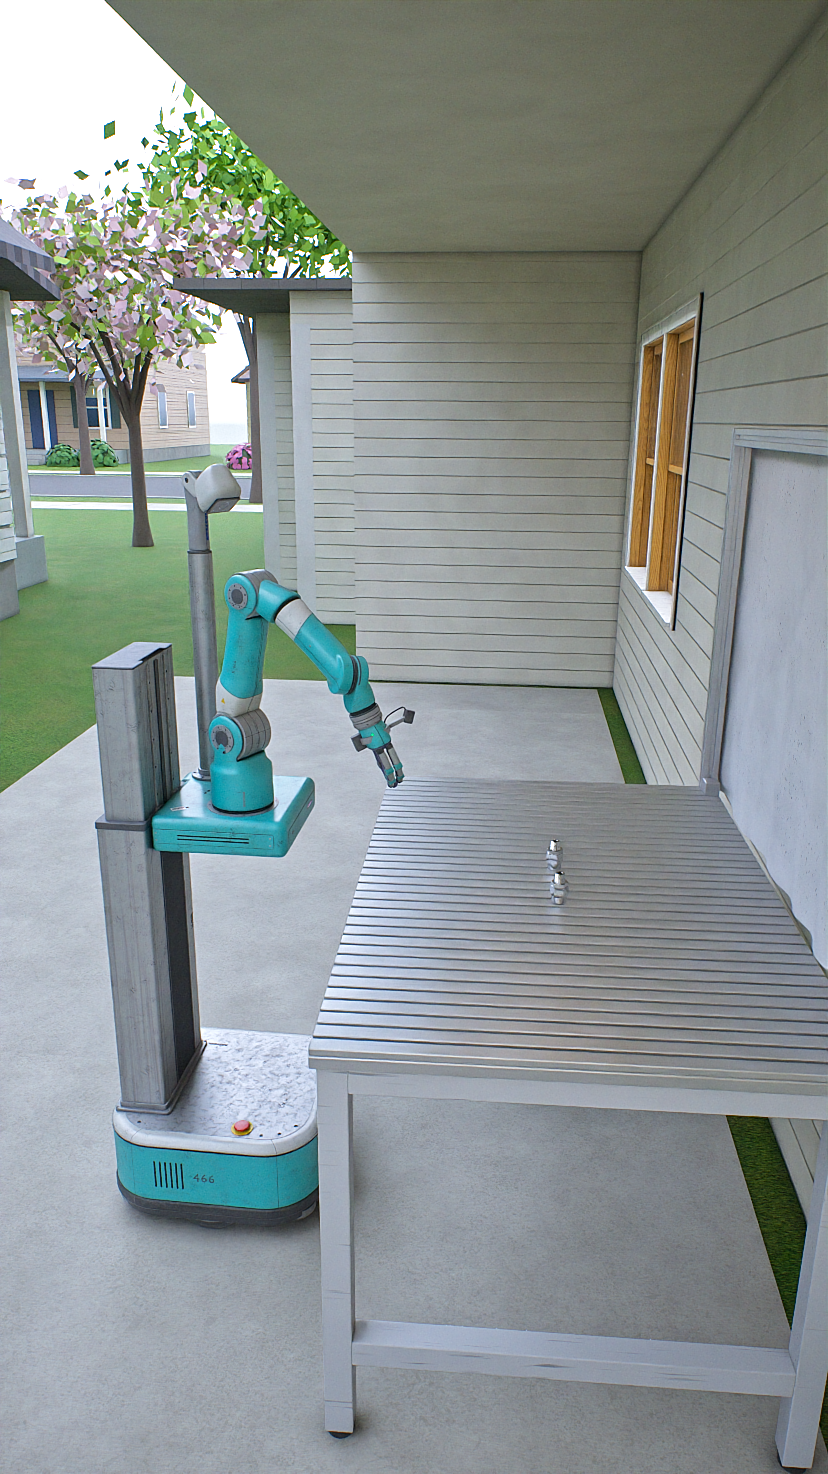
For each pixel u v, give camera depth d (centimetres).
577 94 310.9
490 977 173.9
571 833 234.6
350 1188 163.2
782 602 212.4
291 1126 219.5
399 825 238.4
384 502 655.8
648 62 282.6
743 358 321.2
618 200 460.7
